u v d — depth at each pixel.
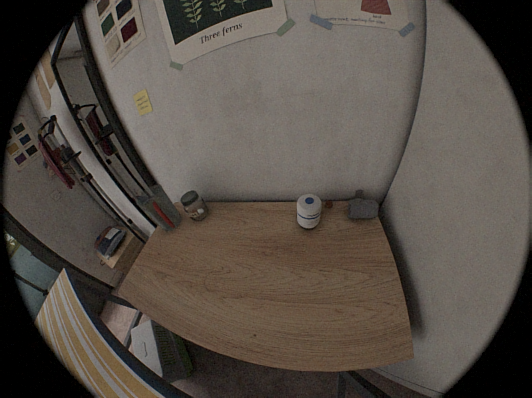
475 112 0.077
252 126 0.352
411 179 0.278
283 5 0.144
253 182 0.486
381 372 0.193
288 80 0.261
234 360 0.613
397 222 0.340
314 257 0.334
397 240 0.332
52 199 0.510
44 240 0.399
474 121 0.084
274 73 0.254
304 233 0.393
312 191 0.473
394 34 0.132
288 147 0.379
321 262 0.320
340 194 0.461
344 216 0.409
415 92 0.199
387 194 0.401
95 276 0.829
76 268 0.669
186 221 0.503
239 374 0.536
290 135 0.355
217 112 0.334
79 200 0.783
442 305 0.126
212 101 0.313
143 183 0.570
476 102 0.070
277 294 0.281
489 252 0.067
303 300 0.262
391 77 0.200
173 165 0.483
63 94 0.214
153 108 0.329
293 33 0.187
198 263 0.364
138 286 0.309
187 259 0.377
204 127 0.367
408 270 0.260
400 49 0.149
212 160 0.445
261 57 0.232
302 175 0.436
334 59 0.210
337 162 0.383
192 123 0.361
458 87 0.091
